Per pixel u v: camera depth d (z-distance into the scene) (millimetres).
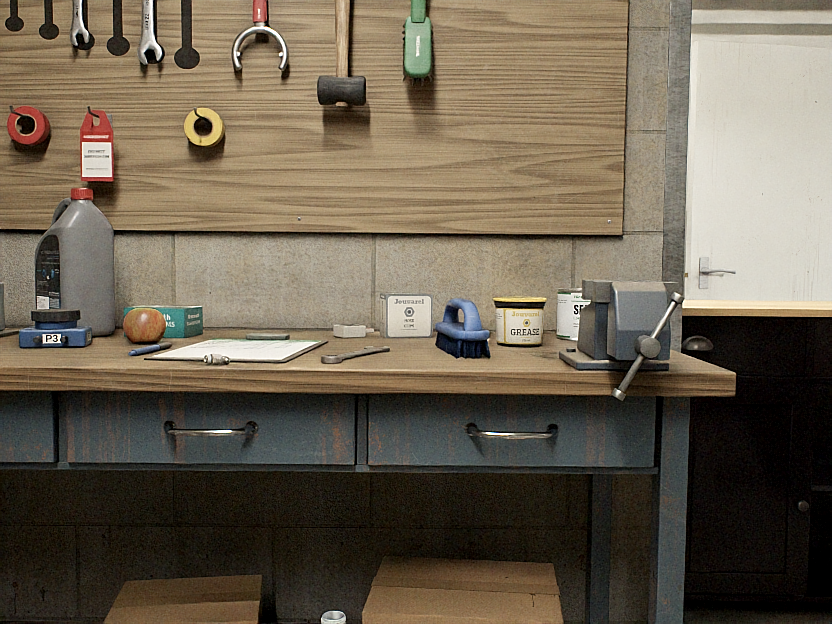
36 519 1848
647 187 1805
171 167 1781
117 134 1775
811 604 2511
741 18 3742
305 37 1764
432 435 1265
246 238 1808
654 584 1299
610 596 1867
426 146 1781
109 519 1849
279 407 1260
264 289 1816
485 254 1813
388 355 1368
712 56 3531
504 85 1773
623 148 1783
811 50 3623
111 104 1771
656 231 1811
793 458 2334
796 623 2379
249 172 1782
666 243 1813
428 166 1783
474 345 1334
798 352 2316
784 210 3650
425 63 1682
